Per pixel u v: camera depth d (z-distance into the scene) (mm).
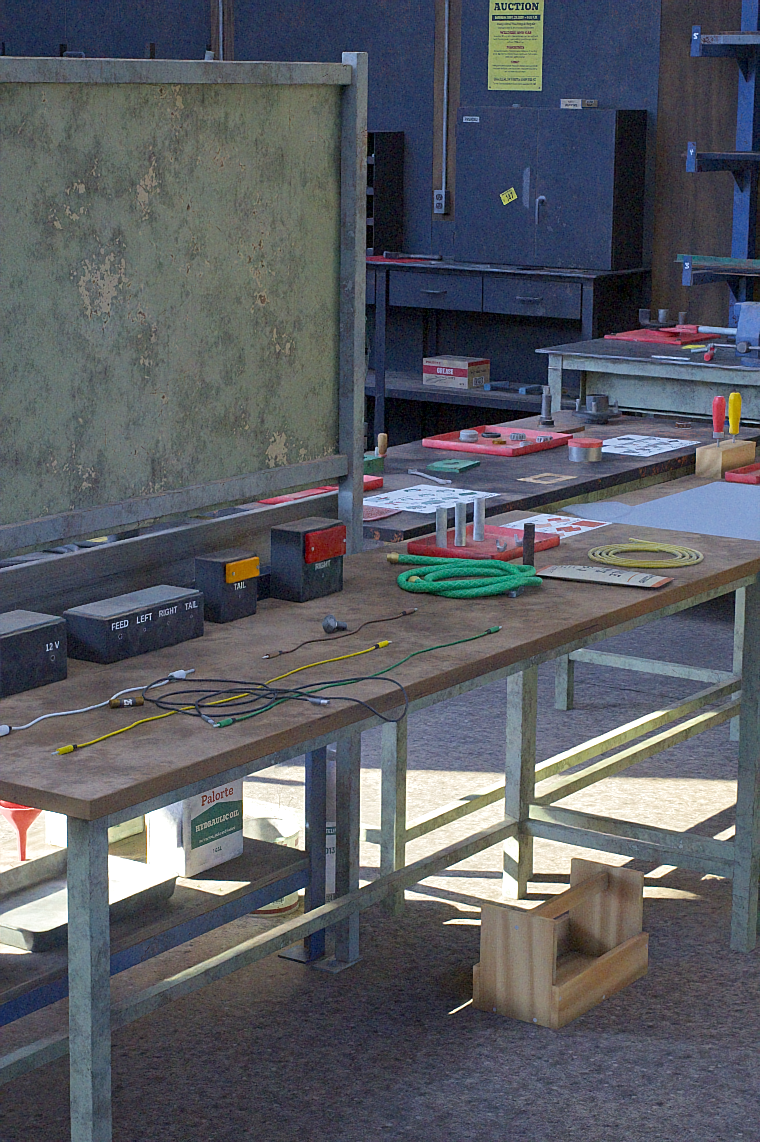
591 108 10350
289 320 4464
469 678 3817
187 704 3513
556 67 10573
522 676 5137
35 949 4276
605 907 4834
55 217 3898
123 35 11909
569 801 5957
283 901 5120
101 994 3185
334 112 4501
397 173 11071
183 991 4270
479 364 10724
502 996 4588
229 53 11565
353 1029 4519
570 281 10198
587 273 10161
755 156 9562
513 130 10425
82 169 3938
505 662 3906
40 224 3870
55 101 3864
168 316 4168
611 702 6906
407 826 5157
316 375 4557
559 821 5281
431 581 4341
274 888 4733
